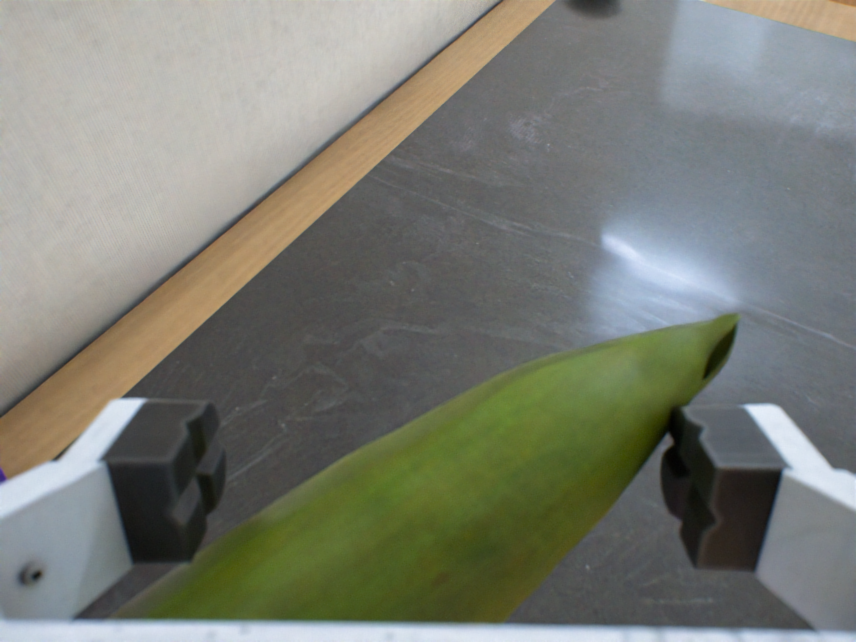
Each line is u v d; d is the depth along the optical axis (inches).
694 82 20.62
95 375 13.53
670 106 19.79
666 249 15.99
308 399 13.20
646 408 3.83
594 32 22.50
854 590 3.04
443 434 3.72
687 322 14.57
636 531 11.59
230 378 13.49
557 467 3.56
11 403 13.24
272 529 3.55
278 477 12.14
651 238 16.23
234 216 16.59
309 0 15.57
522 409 3.71
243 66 14.66
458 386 13.44
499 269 15.51
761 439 3.48
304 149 17.89
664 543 11.47
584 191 17.31
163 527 3.49
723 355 4.34
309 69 16.64
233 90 14.71
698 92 20.28
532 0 23.94
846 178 17.76
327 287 15.08
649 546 11.43
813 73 21.01
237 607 3.26
